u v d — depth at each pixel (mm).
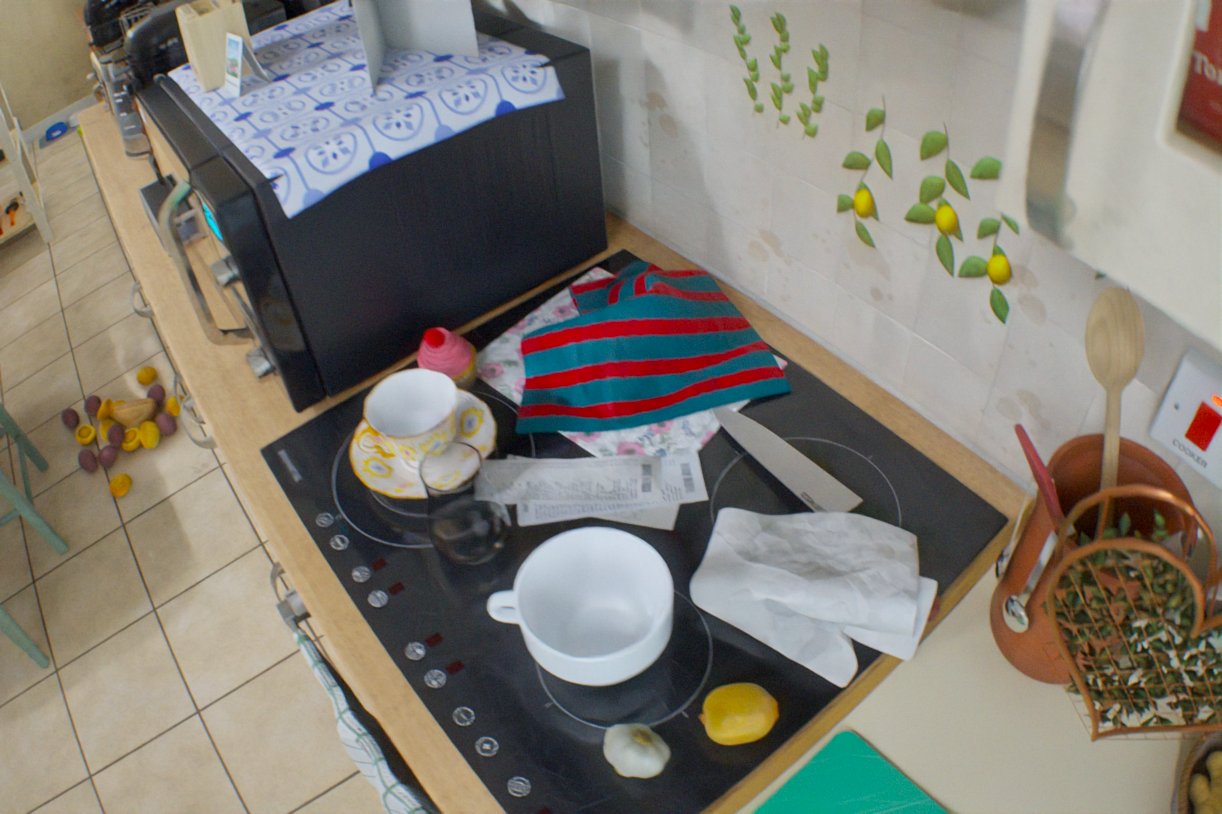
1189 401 527
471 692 665
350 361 904
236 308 942
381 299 887
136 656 1725
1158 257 251
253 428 913
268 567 1896
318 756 1548
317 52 969
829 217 823
